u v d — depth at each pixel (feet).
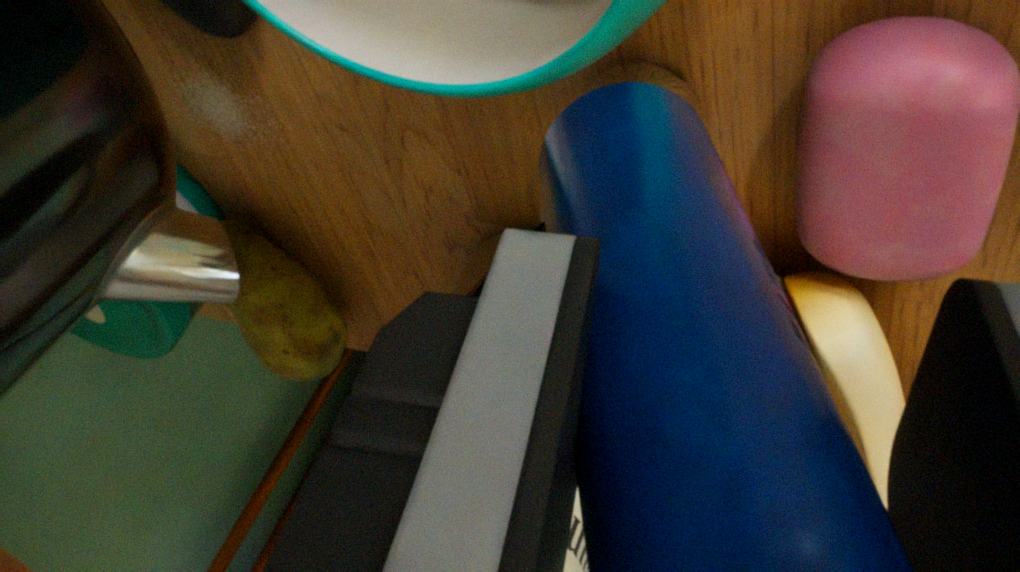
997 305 0.188
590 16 0.560
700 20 0.915
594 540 0.183
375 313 1.635
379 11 0.654
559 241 0.207
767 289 0.222
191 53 1.268
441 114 1.166
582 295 0.190
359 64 0.619
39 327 0.832
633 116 0.288
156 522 2.622
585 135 0.290
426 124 1.192
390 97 1.179
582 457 0.201
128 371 2.443
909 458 0.224
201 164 1.478
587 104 0.305
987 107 0.766
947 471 0.196
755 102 0.965
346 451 0.172
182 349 2.611
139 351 1.642
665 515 0.166
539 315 0.184
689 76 0.972
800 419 0.180
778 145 0.997
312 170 1.371
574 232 0.257
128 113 0.831
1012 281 1.016
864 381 1.035
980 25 0.808
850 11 0.846
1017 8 0.783
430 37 0.642
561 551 0.202
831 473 0.170
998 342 0.179
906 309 1.113
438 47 0.634
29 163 0.755
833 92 0.804
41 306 0.816
